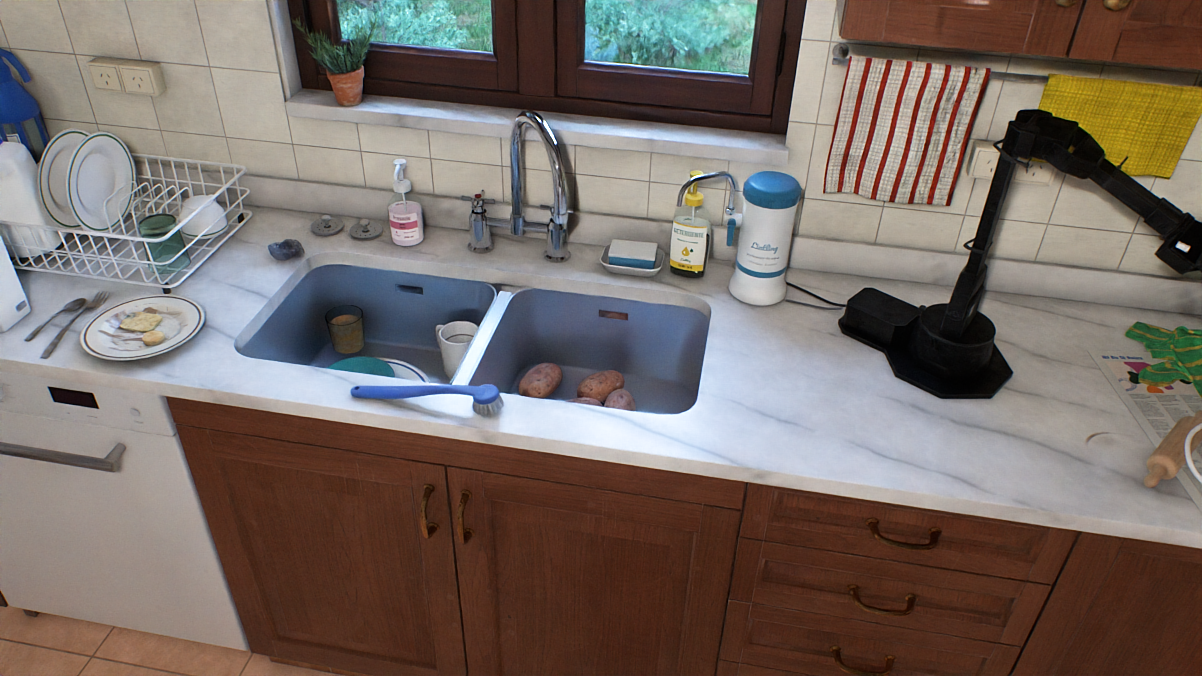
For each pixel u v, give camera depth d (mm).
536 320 1838
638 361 1851
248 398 1470
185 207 1797
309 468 1602
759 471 1359
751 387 1515
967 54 1544
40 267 1758
